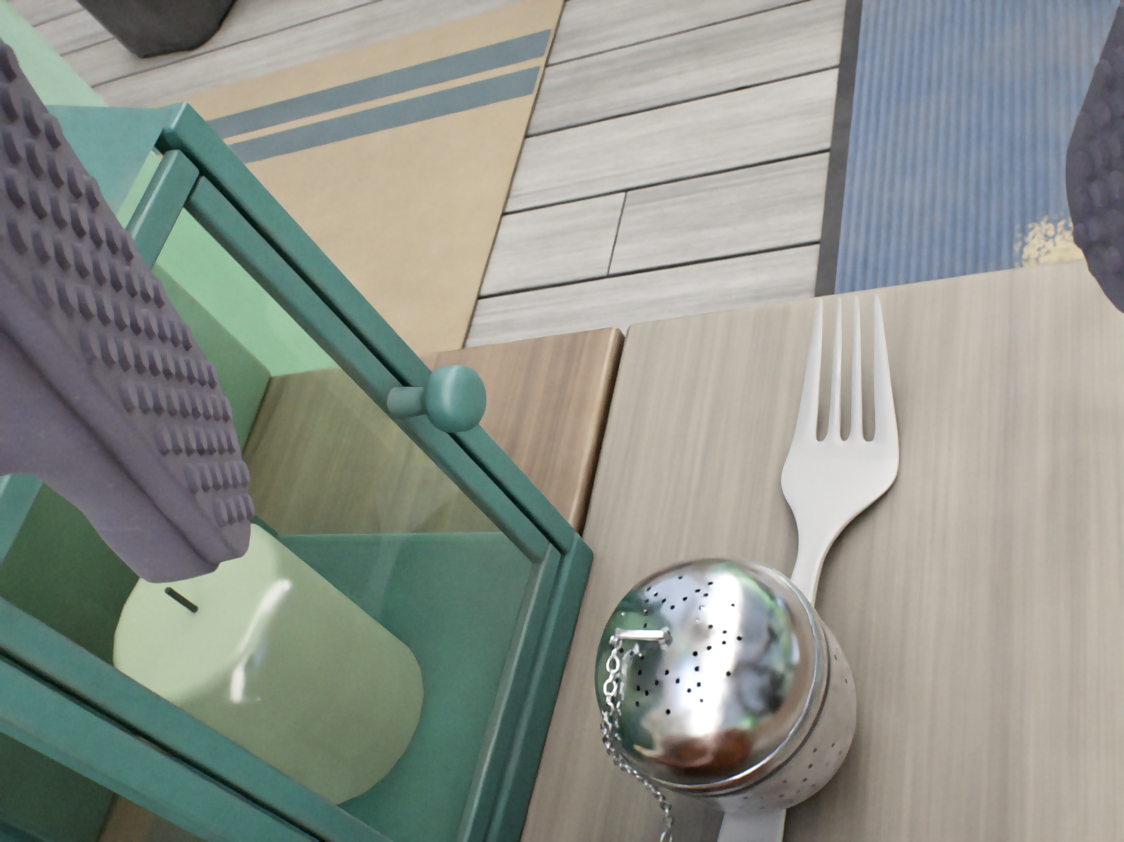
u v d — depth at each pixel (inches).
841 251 61.50
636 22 79.23
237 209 10.31
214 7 102.70
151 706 9.22
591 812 12.78
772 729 10.36
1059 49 62.38
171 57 104.54
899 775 11.64
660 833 12.34
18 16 19.14
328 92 90.27
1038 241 56.77
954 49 65.51
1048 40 63.01
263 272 10.41
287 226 10.66
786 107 69.11
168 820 9.63
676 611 10.73
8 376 4.15
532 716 13.23
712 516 14.07
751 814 11.89
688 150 70.70
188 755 9.49
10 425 4.39
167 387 5.14
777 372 14.75
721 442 14.56
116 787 9.11
